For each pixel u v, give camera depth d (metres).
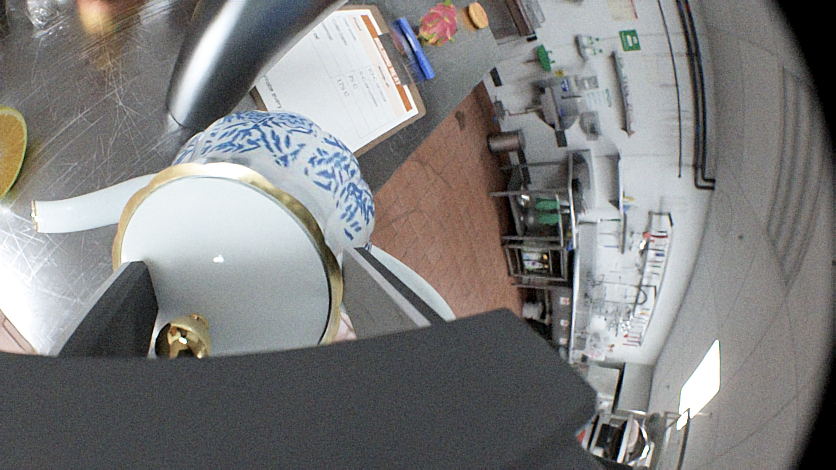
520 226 2.887
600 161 2.222
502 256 3.178
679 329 2.118
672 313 2.345
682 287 2.062
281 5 0.097
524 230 3.064
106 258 0.196
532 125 2.540
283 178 0.107
